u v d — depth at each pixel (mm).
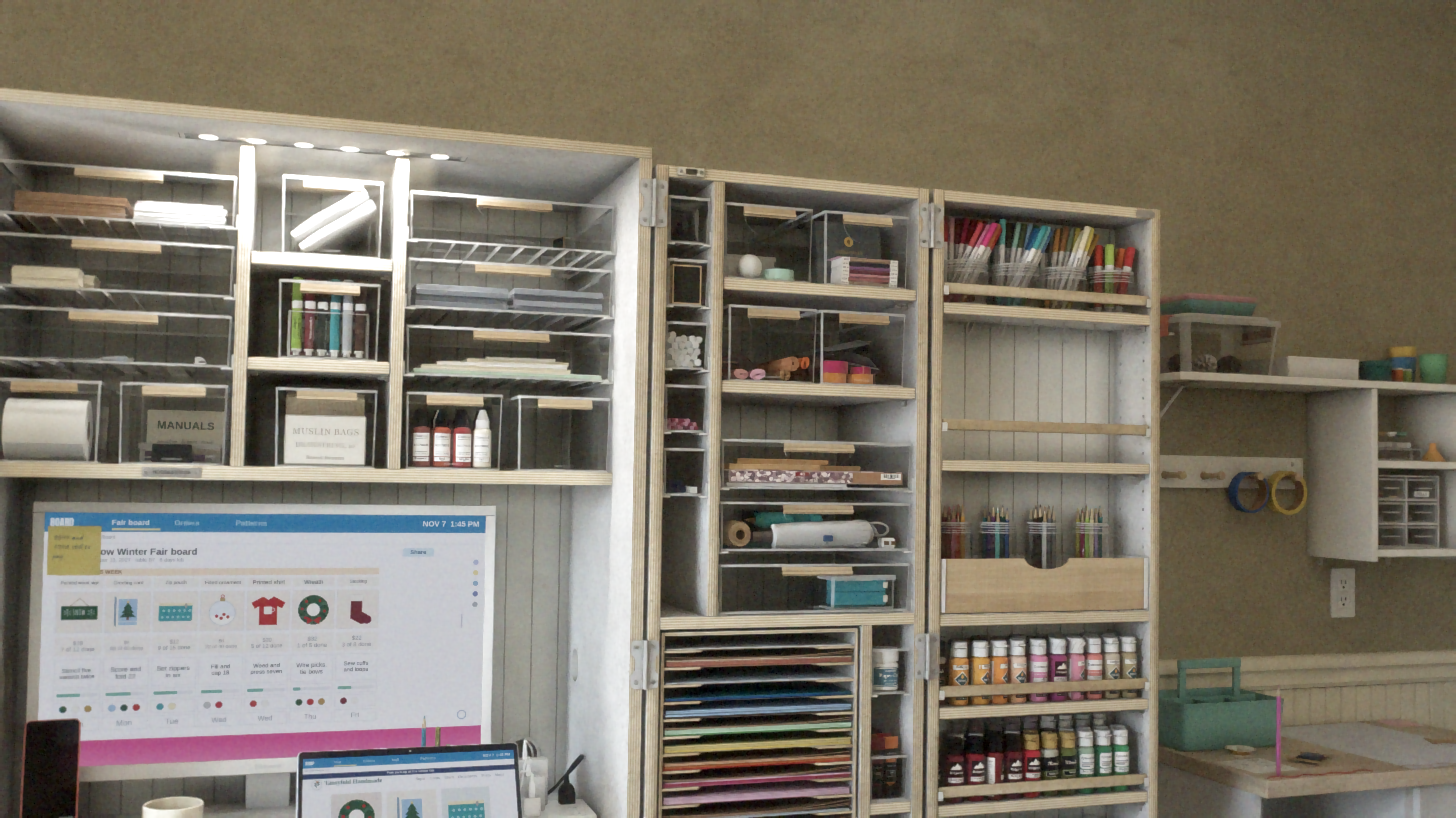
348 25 2422
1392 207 3164
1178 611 2936
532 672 2425
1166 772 2715
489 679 2274
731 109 2648
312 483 2316
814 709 2104
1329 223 3103
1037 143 2864
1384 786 2514
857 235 2240
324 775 1851
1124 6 2946
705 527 2063
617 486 2109
